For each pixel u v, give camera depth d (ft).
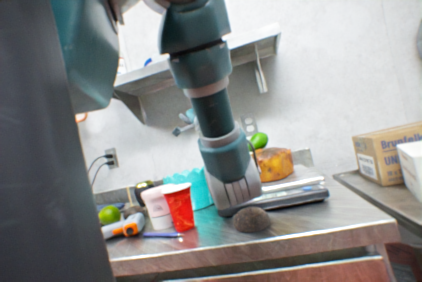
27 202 0.295
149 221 2.614
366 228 1.370
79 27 0.593
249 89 3.817
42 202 0.310
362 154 2.867
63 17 0.565
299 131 3.686
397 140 2.404
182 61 1.006
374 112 3.448
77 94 0.722
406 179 2.214
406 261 2.476
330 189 2.221
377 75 3.416
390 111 3.401
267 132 3.788
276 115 3.747
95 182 4.511
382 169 2.455
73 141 0.429
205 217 2.264
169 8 0.908
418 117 3.333
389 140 2.422
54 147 0.350
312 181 2.092
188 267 1.620
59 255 0.314
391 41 3.353
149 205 2.217
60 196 0.337
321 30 3.549
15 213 0.286
